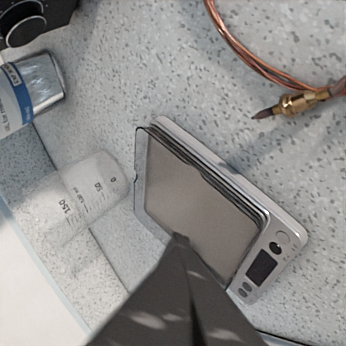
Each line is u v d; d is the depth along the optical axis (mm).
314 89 124
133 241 388
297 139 152
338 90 115
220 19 134
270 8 116
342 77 111
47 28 190
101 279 519
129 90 219
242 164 189
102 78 233
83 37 216
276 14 117
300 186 168
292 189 173
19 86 242
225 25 136
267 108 138
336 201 157
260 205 186
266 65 135
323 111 132
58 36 238
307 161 155
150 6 157
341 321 207
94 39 209
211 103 175
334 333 220
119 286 542
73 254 484
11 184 409
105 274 523
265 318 276
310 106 124
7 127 256
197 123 193
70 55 244
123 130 257
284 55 128
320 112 134
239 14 128
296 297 228
